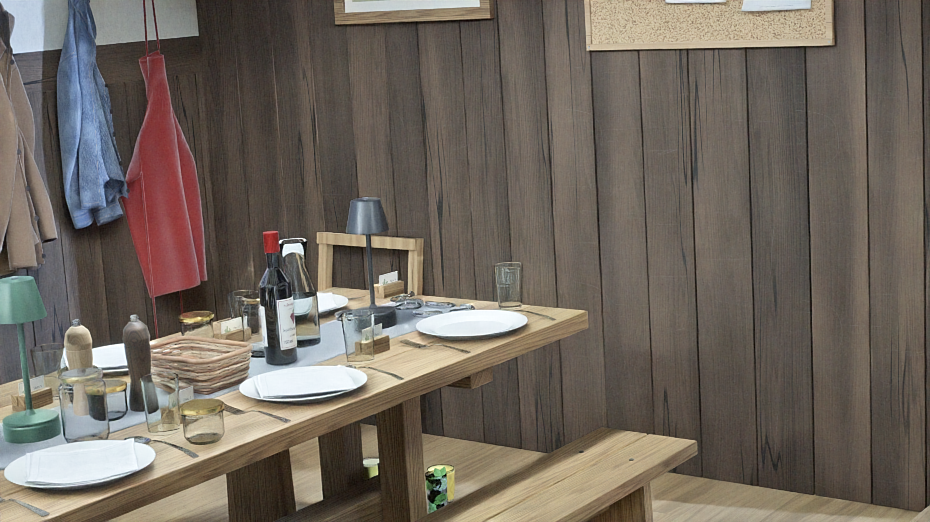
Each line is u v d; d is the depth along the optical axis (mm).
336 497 3883
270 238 3514
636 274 4945
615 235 4965
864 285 4491
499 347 3623
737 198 4683
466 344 3645
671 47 4706
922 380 4435
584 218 5021
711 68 4658
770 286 4670
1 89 5025
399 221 5485
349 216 3836
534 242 5155
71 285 5501
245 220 5940
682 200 4797
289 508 4392
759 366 4740
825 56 4437
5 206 5045
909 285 4408
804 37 4451
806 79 4494
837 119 4450
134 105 5684
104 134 5370
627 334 5005
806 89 4497
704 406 4880
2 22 5044
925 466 4478
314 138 5655
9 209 5053
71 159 5328
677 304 4873
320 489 5048
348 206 5615
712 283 4786
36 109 5333
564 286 5115
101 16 5536
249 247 5953
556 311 3936
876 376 4517
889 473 4546
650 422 5012
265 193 5852
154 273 5750
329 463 3978
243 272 5996
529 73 5048
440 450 5386
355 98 5505
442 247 5392
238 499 4503
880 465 4559
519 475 3621
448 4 5176
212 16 5853
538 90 5039
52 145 5399
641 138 4846
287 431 3059
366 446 5483
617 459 3694
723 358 4810
